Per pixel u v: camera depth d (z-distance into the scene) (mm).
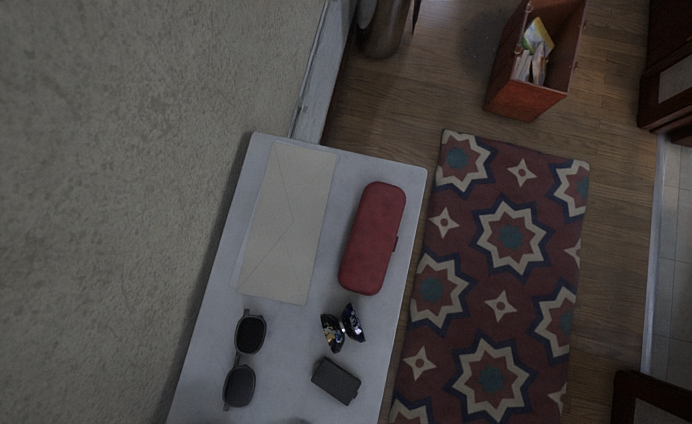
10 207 202
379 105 1391
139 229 329
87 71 233
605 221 1309
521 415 1175
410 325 1227
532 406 1180
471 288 1253
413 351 1211
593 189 1332
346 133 1368
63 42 212
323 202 502
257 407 454
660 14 1397
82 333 285
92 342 299
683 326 1240
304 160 514
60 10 205
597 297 1258
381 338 471
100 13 233
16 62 187
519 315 1236
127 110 278
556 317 1234
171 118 339
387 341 470
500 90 1228
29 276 225
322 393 458
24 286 223
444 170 1332
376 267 442
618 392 1178
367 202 458
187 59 343
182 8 317
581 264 1279
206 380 460
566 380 1196
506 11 1472
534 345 1216
